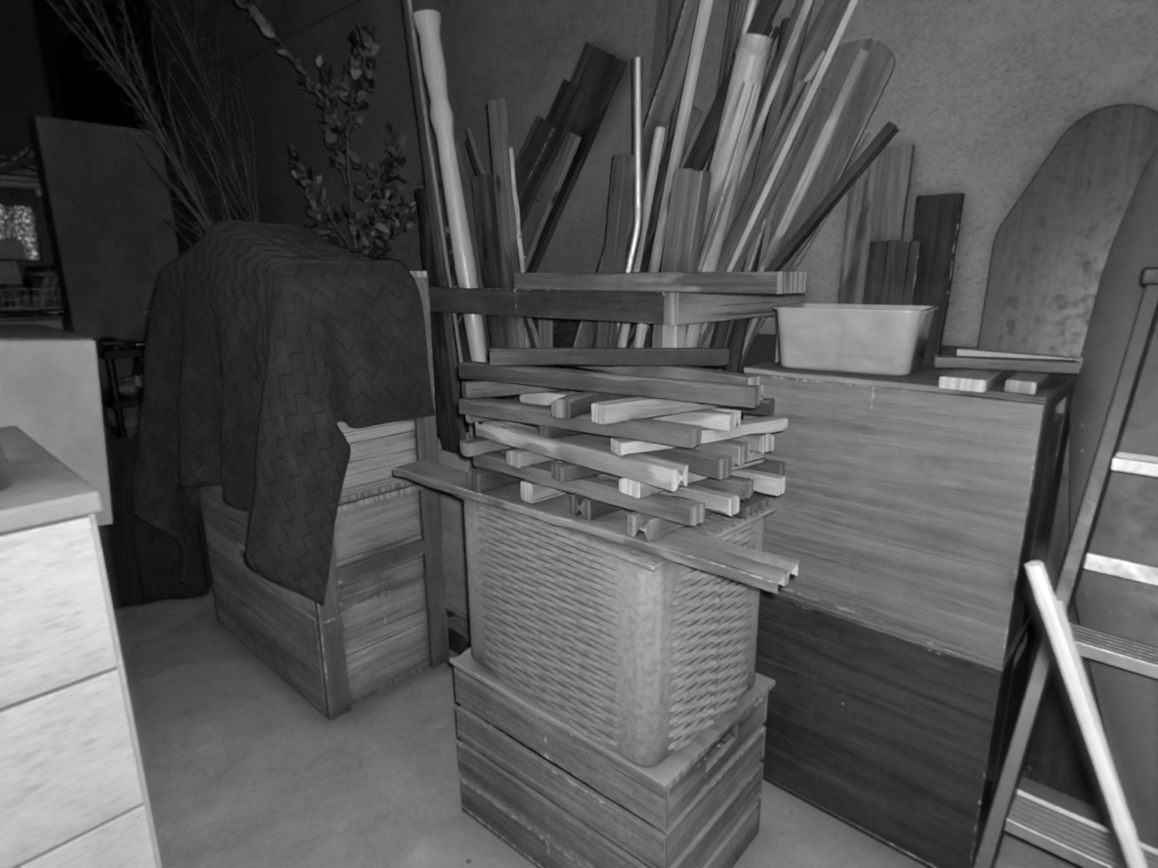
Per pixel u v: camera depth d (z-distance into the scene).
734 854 1.312
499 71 2.470
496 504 1.194
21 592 0.621
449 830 1.406
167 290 1.953
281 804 1.477
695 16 1.502
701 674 1.121
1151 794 1.104
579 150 2.195
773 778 1.522
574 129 2.207
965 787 1.233
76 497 0.640
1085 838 1.031
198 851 1.357
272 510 1.498
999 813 1.074
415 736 1.692
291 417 1.470
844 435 1.269
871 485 1.252
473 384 1.198
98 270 4.171
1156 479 1.165
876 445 1.232
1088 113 1.373
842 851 1.350
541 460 1.174
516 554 1.204
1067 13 1.368
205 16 4.023
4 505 0.614
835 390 1.266
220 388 1.832
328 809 1.462
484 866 1.320
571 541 1.087
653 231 1.732
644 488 0.992
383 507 1.791
